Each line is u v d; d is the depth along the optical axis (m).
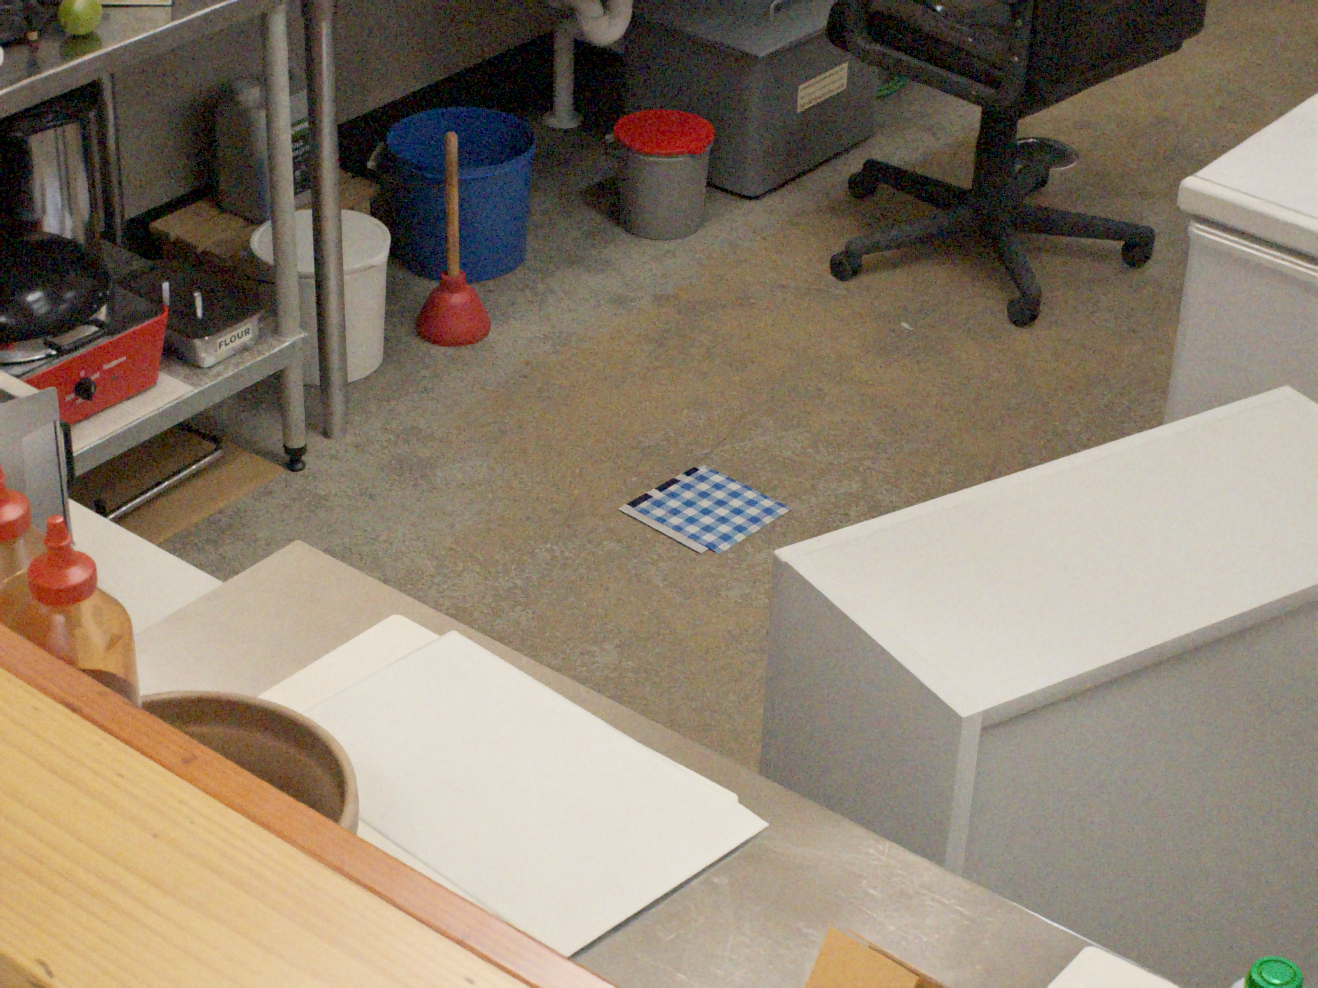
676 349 4.803
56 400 2.538
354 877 1.484
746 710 3.902
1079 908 2.970
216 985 1.405
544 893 2.197
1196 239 3.473
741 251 5.135
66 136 4.203
